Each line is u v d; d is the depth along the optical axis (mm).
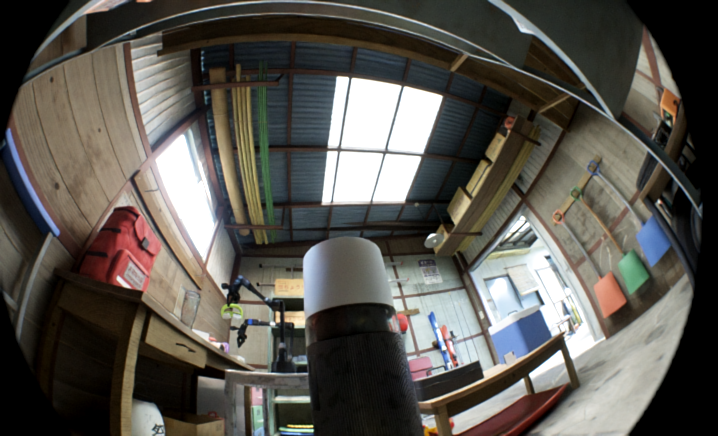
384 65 1929
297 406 1889
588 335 1548
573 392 572
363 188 3133
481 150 3008
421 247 3997
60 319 254
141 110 877
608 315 953
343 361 363
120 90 579
